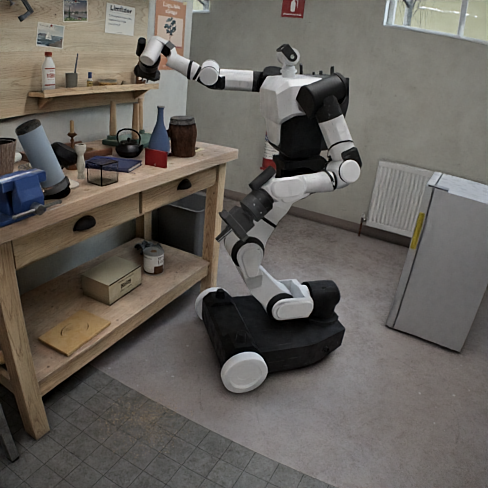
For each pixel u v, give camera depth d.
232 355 1.713
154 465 1.363
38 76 1.601
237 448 1.473
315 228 3.597
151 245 2.338
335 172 1.381
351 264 3.010
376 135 3.233
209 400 1.688
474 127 2.841
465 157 2.949
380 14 2.878
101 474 1.295
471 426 1.611
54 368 1.417
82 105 1.875
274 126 1.535
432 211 1.962
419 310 2.155
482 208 1.819
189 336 2.074
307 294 1.909
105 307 1.808
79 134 1.938
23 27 1.450
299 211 3.794
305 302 1.876
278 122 1.481
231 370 1.663
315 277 2.776
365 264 3.032
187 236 2.569
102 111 2.028
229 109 3.777
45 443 1.371
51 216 1.155
